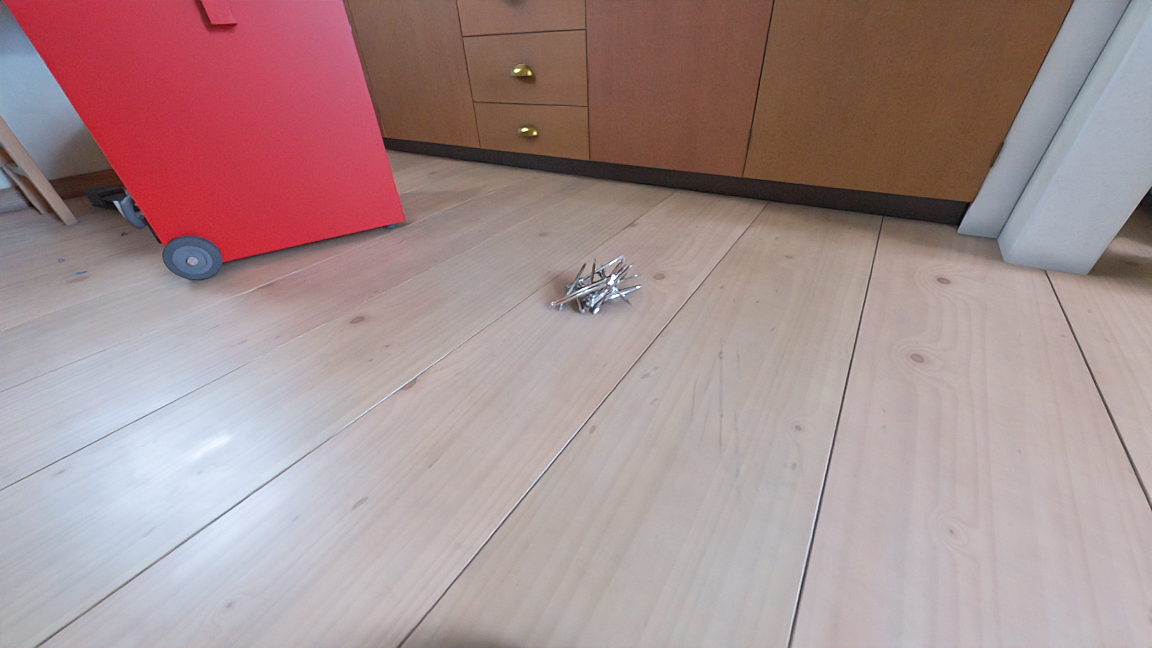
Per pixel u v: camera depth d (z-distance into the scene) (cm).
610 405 59.4
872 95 95.2
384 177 111.0
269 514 48.1
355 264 101.8
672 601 38.8
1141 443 50.3
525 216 123.1
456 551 43.5
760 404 58.2
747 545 42.6
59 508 50.2
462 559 42.9
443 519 46.5
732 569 40.8
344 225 111.3
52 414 63.6
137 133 84.6
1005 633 35.7
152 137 85.9
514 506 47.5
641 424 56.3
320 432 57.9
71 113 157.4
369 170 108.4
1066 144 77.2
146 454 56.3
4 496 52.0
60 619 40.3
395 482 50.7
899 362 63.8
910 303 76.6
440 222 122.5
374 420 59.3
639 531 44.3
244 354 73.7
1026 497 45.5
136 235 125.4
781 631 36.5
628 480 49.4
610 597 39.3
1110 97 69.7
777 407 57.6
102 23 76.3
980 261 88.0
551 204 130.7
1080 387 58.0
